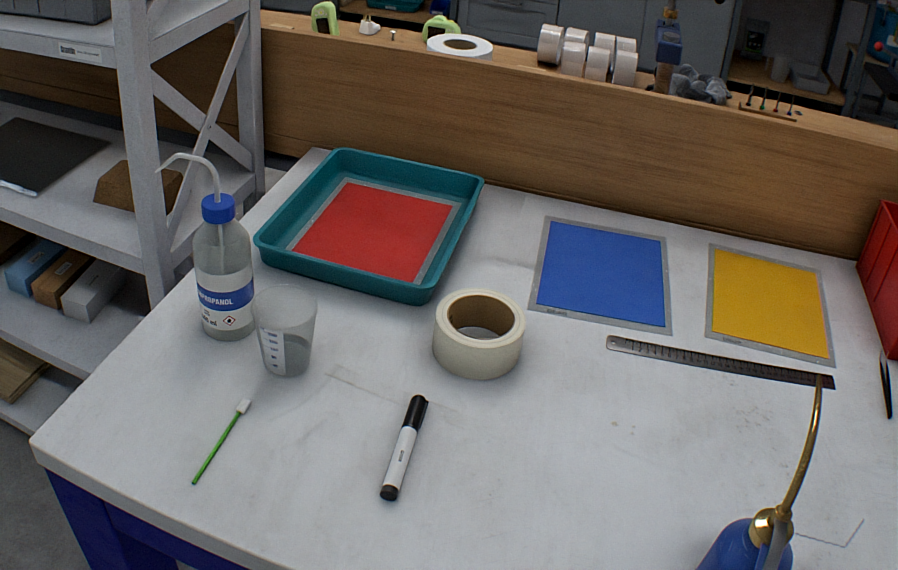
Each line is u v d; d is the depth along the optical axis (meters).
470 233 1.054
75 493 0.672
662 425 0.715
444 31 1.779
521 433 0.713
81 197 1.203
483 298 0.847
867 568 0.510
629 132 1.076
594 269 0.977
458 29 1.776
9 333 1.342
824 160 0.967
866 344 0.811
